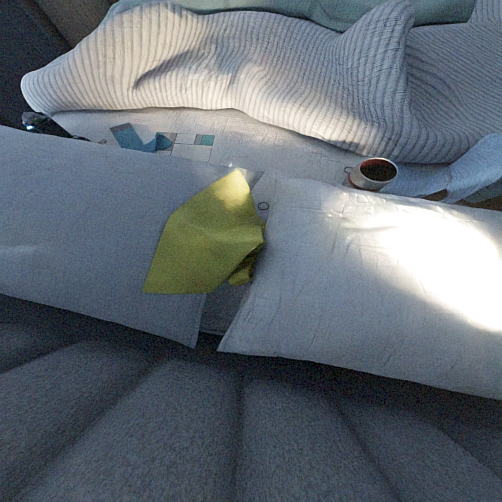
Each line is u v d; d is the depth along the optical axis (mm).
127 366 227
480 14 515
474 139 335
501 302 200
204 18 427
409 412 240
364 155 394
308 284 205
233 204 265
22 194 200
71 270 194
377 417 218
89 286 198
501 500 145
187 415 168
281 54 412
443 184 306
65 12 675
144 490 110
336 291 195
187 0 462
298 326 202
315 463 146
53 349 247
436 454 178
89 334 308
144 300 211
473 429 230
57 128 390
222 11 485
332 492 128
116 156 242
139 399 179
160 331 227
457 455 182
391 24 312
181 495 111
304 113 358
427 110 361
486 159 285
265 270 240
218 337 401
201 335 394
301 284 208
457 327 182
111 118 445
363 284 192
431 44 423
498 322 189
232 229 259
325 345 194
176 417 164
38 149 236
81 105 417
